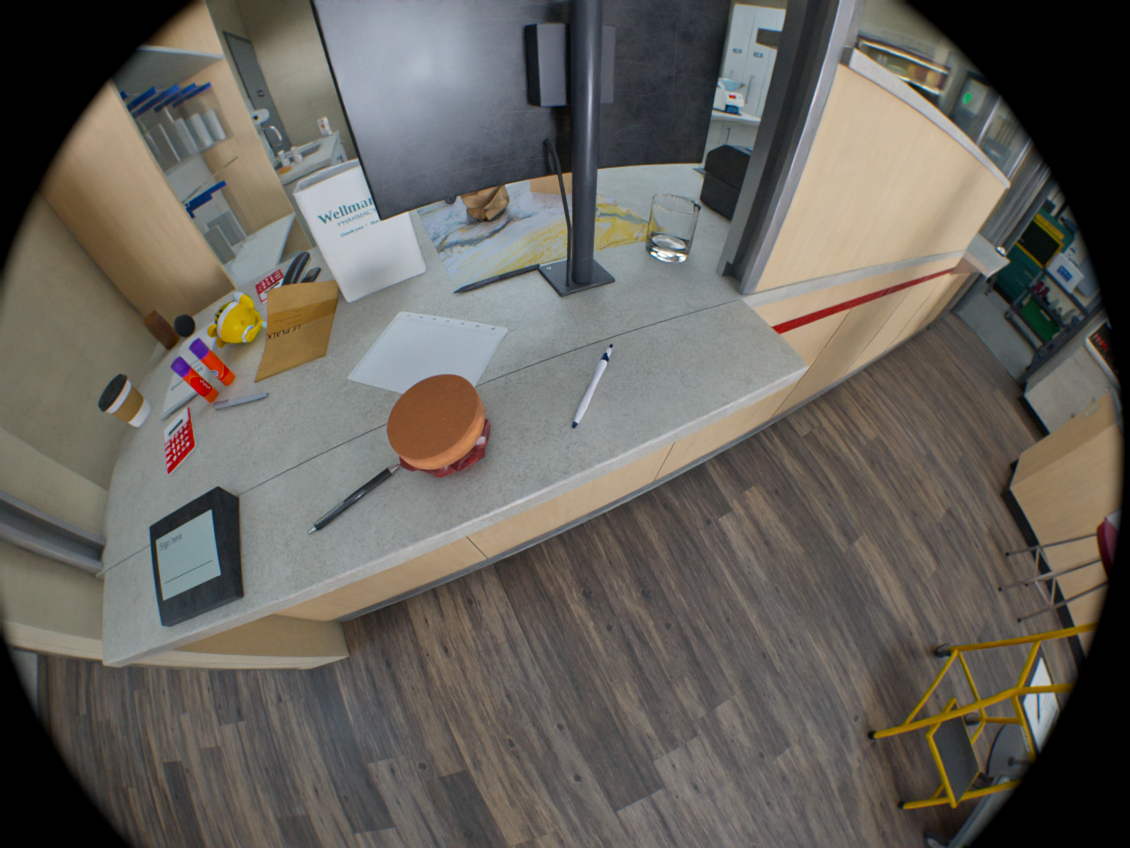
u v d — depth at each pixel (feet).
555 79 0.868
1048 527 2.654
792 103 0.860
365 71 0.676
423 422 1.024
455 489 1.194
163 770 2.197
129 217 1.335
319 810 2.418
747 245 1.558
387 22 0.562
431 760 2.875
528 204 2.273
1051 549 2.574
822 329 2.676
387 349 1.546
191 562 0.970
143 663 1.275
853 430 4.650
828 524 3.951
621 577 3.852
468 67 0.799
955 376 5.281
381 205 1.124
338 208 1.321
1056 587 2.415
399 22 0.577
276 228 4.300
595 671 3.358
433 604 3.761
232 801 2.244
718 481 4.362
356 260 1.598
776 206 1.195
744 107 8.234
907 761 2.179
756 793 2.461
